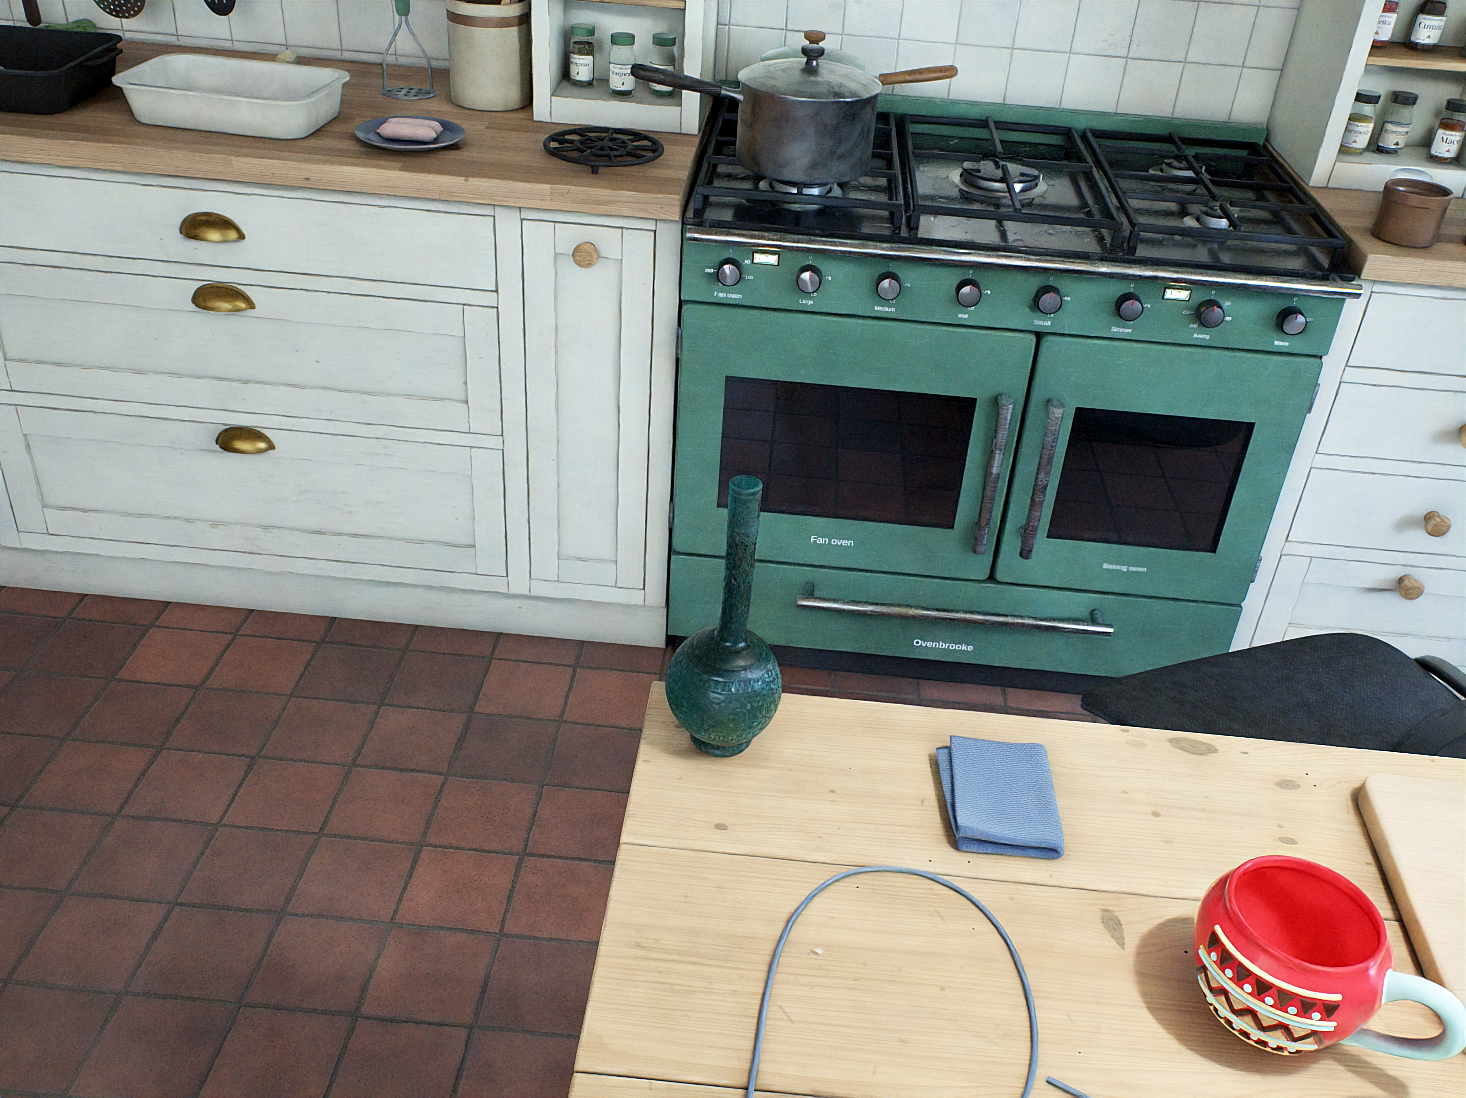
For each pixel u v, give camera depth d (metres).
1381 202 2.013
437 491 2.349
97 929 1.915
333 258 2.119
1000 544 2.274
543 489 2.322
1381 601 2.335
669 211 1.998
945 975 0.815
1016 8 2.383
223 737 2.266
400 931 1.945
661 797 0.929
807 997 0.795
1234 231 1.999
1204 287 2.009
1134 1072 0.767
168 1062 1.744
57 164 2.028
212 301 2.147
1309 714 1.752
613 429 2.258
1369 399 2.125
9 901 1.947
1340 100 2.153
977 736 1.006
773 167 2.034
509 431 2.265
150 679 2.380
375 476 2.342
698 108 2.229
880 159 2.316
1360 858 0.924
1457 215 2.145
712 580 2.353
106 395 2.283
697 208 2.034
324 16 2.475
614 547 2.387
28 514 2.427
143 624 2.511
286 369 2.241
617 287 2.120
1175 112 2.460
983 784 0.943
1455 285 1.977
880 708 1.026
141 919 1.934
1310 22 2.294
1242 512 2.206
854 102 1.987
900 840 0.909
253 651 2.465
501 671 2.462
